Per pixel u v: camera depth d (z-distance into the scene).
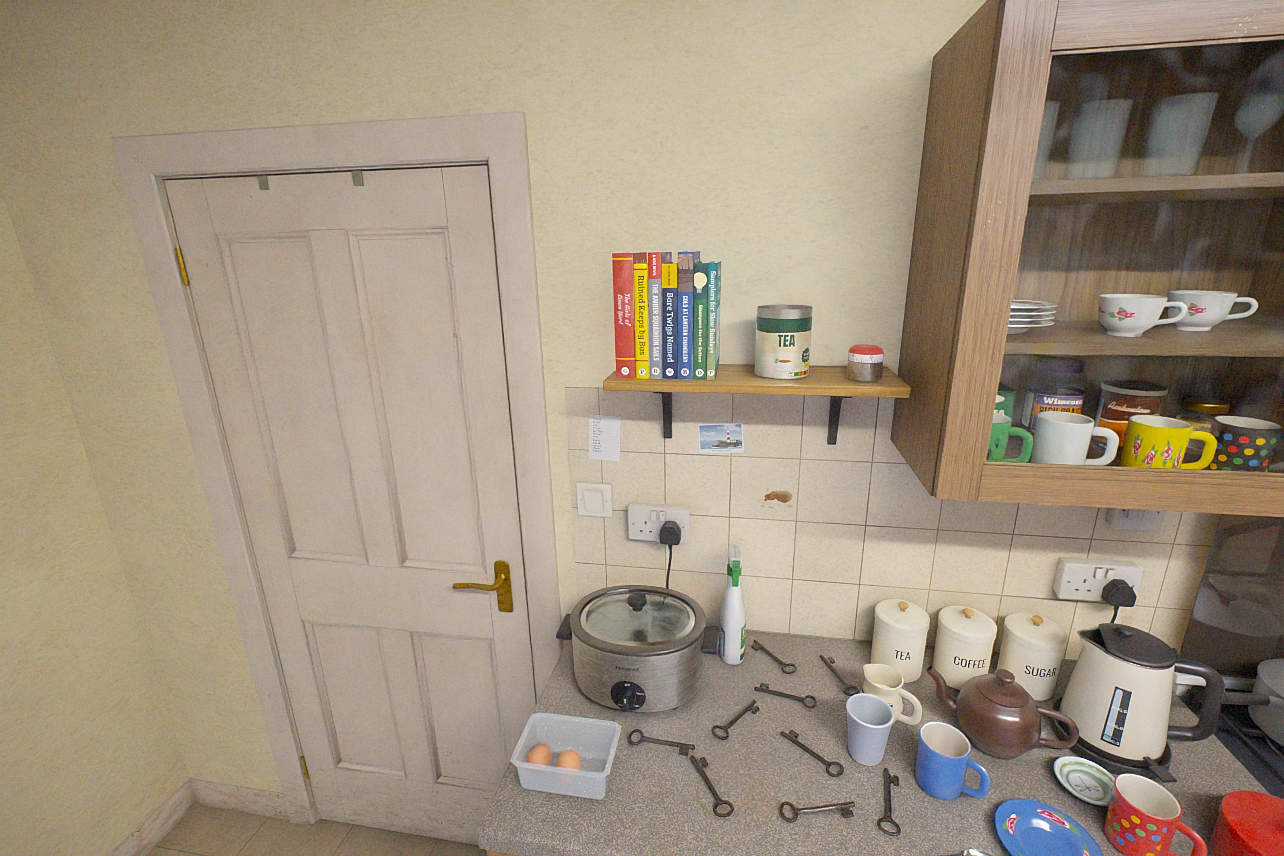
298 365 1.463
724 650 1.315
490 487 1.454
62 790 1.625
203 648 1.804
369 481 1.513
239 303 1.438
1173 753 1.072
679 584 1.434
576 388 1.330
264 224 1.354
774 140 1.116
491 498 1.463
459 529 1.523
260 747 1.893
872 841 0.924
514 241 1.241
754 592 1.404
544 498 1.410
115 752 1.761
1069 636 1.297
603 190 1.198
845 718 1.165
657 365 1.116
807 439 1.271
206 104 1.292
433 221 1.281
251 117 1.283
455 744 1.754
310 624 1.711
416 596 1.598
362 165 1.259
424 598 1.595
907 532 1.293
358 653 1.715
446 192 1.257
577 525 1.435
